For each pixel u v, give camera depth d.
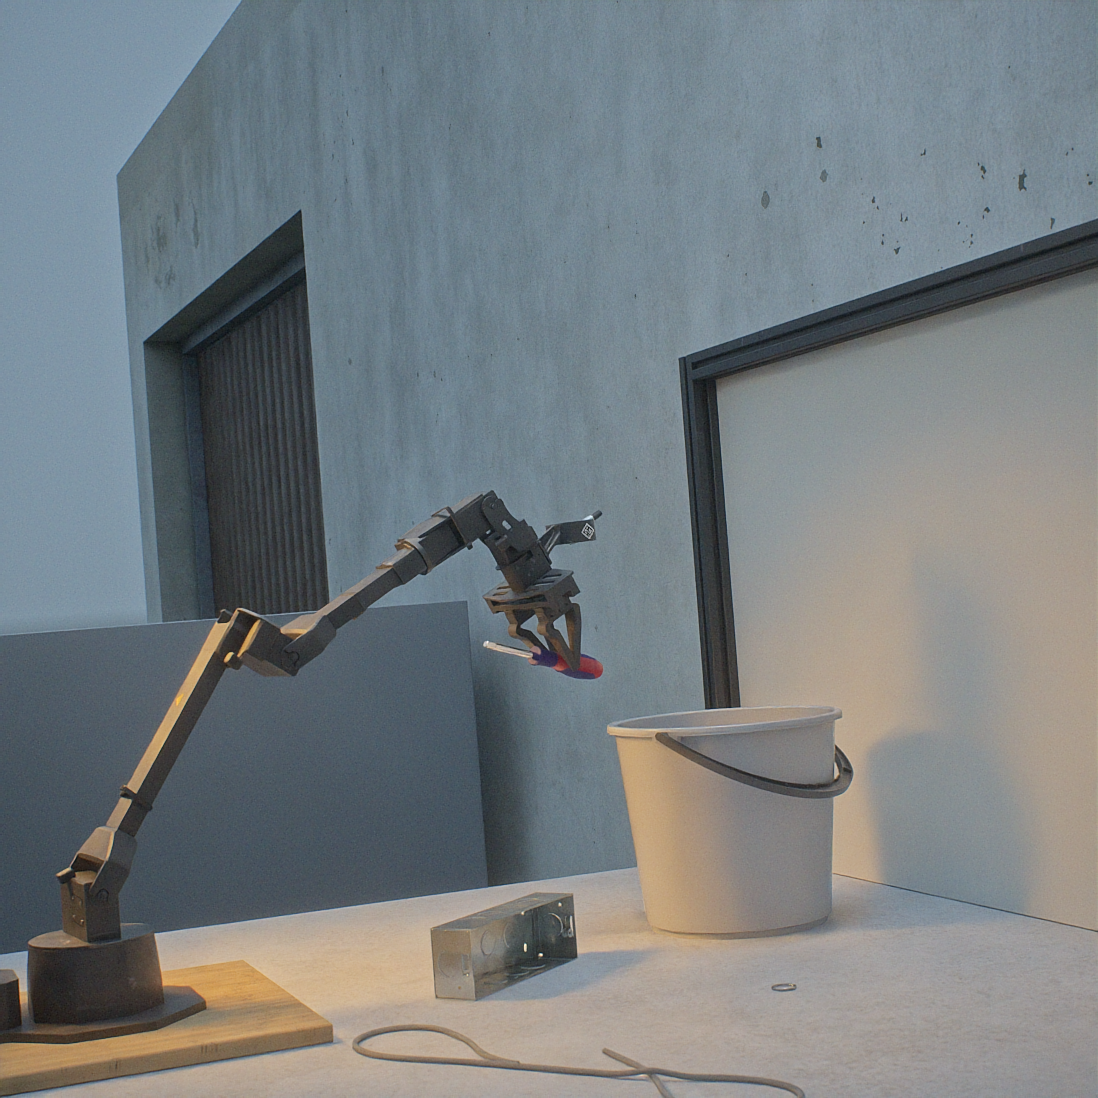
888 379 2.284
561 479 3.382
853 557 2.386
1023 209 2.110
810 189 2.530
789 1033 1.634
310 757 3.432
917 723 2.271
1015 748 2.088
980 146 2.177
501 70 3.530
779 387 2.538
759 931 2.077
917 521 2.244
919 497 2.237
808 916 2.098
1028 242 1.948
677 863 2.092
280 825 3.403
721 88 2.743
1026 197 2.104
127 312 7.220
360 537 4.553
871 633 2.356
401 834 3.494
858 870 2.421
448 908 2.430
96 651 3.288
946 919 2.102
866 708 2.378
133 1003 1.788
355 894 3.453
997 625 2.106
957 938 1.991
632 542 3.119
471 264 3.739
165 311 6.551
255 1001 1.852
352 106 4.404
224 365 6.635
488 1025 1.750
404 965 2.070
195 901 3.335
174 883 3.322
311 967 2.098
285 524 5.962
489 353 3.676
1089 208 2.006
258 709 3.398
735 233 2.730
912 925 2.082
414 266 4.061
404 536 2.069
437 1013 1.817
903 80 2.313
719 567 2.703
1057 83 2.043
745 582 2.663
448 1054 1.650
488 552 3.748
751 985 1.837
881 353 2.295
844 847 2.451
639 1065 1.544
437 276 3.929
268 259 5.525
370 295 4.363
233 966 2.046
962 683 2.177
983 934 2.002
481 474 3.758
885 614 2.323
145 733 3.315
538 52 3.362
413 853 3.502
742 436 2.645
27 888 3.221
